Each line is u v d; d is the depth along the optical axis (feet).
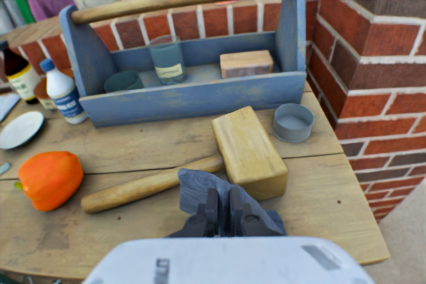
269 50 1.680
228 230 0.530
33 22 2.315
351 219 0.888
